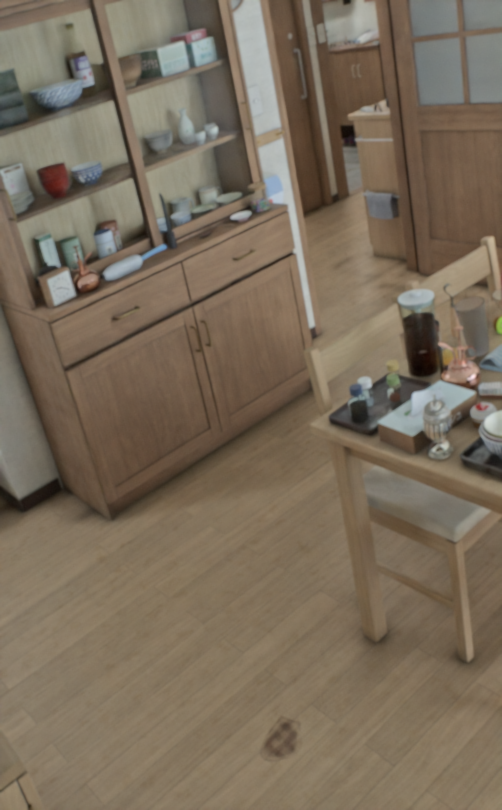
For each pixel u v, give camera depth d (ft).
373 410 7.382
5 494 12.528
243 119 11.966
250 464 11.974
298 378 13.162
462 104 14.494
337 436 7.199
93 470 11.178
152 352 11.246
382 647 8.332
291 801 7.038
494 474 6.130
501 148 14.237
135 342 11.007
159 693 8.459
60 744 8.159
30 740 8.291
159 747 7.854
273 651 8.619
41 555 11.125
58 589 10.379
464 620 7.688
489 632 8.191
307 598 9.213
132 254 11.352
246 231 11.833
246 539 10.418
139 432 11.393
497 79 13.770
